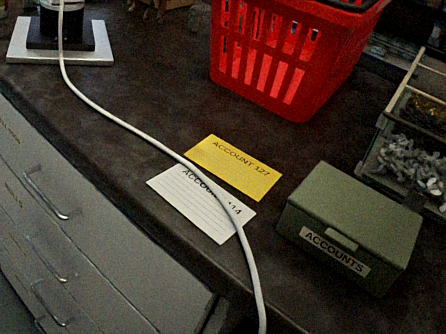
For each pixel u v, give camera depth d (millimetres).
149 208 459
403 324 306
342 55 613
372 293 343
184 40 945
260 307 337
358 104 736
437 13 1993
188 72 796
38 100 646
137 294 515
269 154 573
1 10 939
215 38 733
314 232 392
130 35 938
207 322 438
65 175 596
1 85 706
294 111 652
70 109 634
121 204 488
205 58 865
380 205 399
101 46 831
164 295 466
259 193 491
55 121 600
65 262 679
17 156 732
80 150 548
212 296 399
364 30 697
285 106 662
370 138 627
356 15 521
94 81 724
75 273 651
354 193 419
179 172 519
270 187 502
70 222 622
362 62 2413
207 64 838
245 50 691
